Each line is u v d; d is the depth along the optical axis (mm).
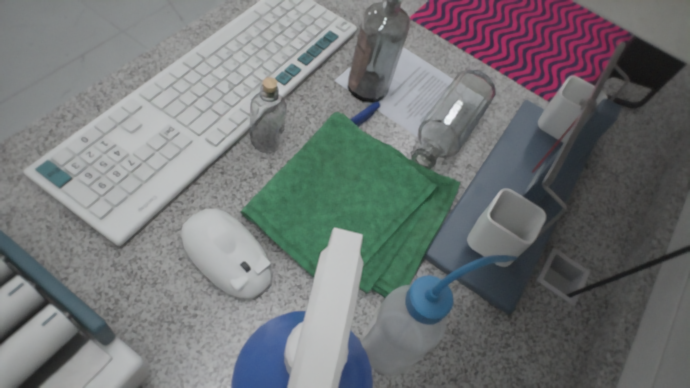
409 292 388
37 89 1683
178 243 526
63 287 395
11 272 404
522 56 774
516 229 545
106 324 389
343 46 723
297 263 536
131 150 561
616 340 499
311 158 580
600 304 569
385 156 600
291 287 521
